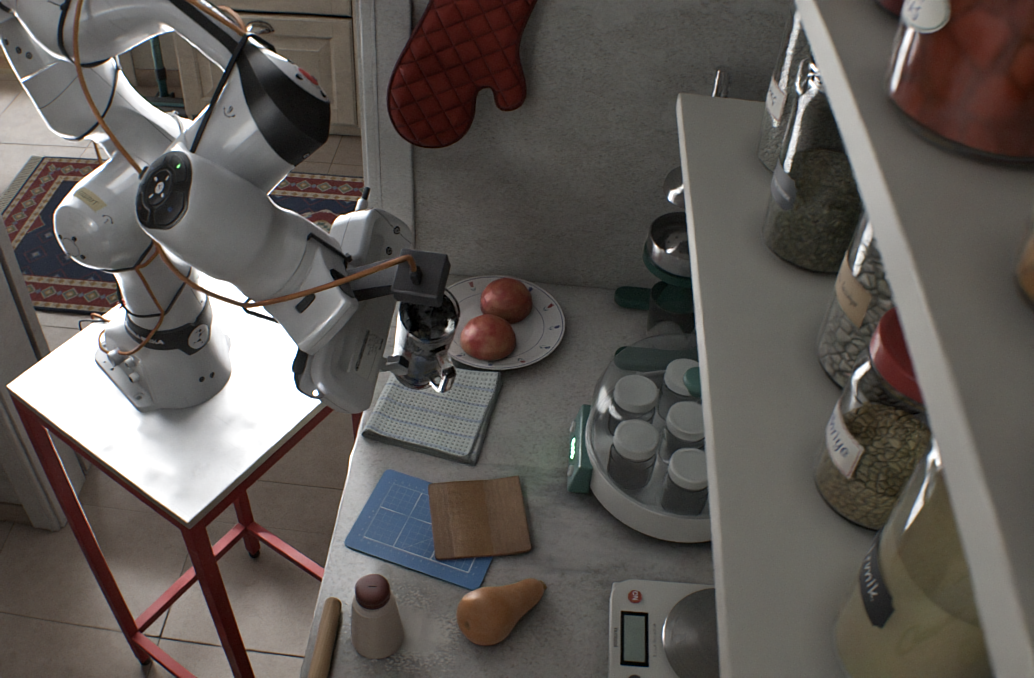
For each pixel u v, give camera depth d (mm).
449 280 1571
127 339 1343
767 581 581
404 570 1181
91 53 880
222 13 879
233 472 1304
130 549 2195
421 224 1521
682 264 1336
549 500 1271
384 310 952
